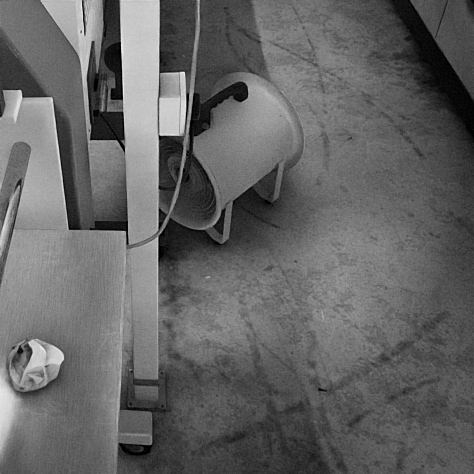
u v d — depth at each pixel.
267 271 1.997
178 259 2.061
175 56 2.975
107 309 0.870
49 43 0.905
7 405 0.778
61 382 0.794
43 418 0.761
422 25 2.827
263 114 2.008
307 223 2.133
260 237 2.103
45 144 0.884
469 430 1.590
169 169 2.069
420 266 1.967
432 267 1.961
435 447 1.566
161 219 2.199
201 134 1.925
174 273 2.019
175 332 1.858
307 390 1.696
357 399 1.668
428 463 1.540
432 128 2.442
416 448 1.567
